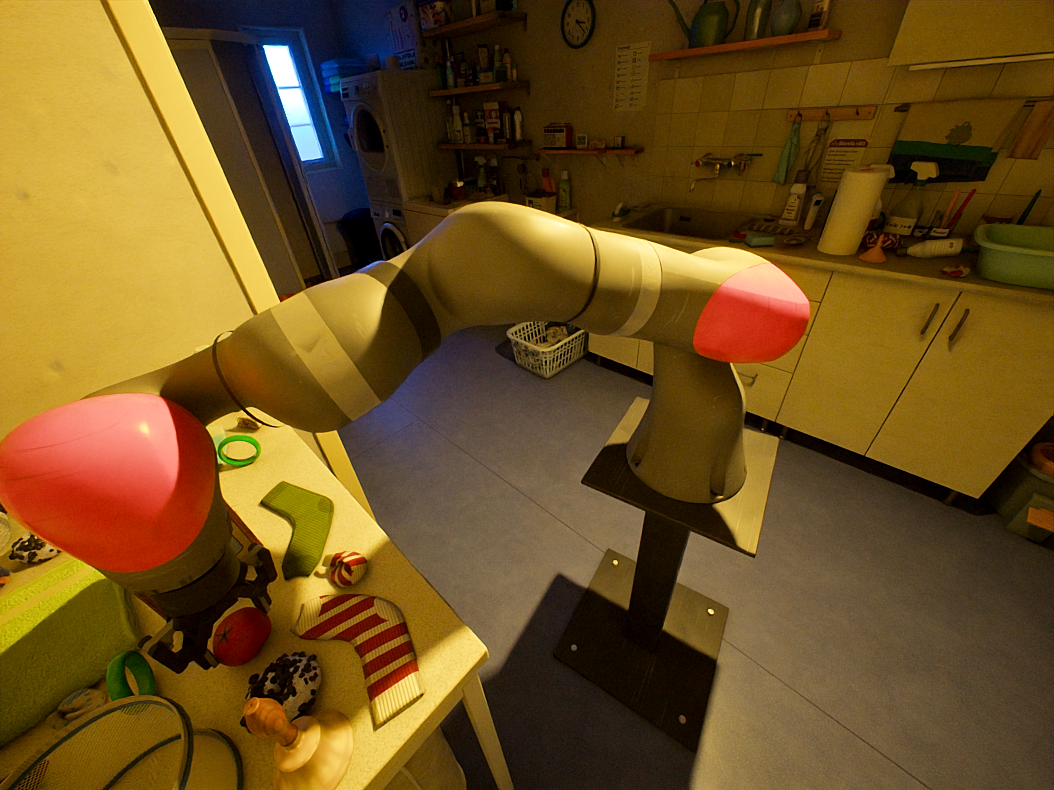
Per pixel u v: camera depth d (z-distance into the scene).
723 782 1.039
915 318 1.409
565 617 1.396
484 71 2.573
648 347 2.253
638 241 0.524
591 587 1.462
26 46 0.657
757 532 0.719
